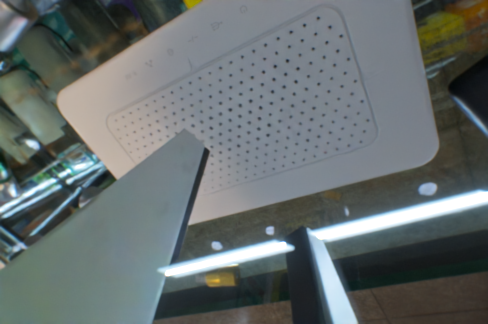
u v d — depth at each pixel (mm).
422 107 90
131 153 123
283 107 98
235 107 102
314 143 104
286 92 95
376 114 94
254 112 102
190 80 100
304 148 106
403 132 95
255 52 90
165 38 93
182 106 106
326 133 101
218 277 190
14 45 127
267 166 113
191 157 58
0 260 253
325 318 57
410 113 91
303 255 70
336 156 105
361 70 87
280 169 113
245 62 92
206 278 192
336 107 95
